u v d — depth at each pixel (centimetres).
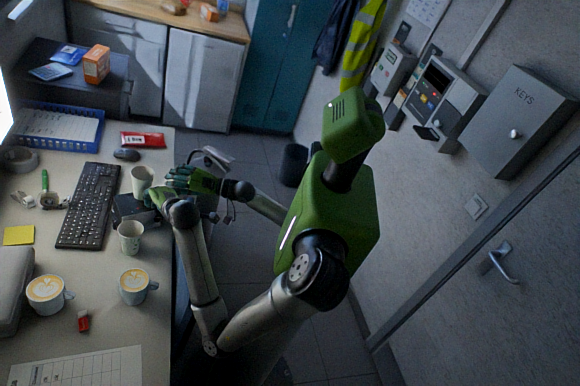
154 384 93.3
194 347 175.9
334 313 217.0
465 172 150.4
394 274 189.0
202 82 278.7
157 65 262.4
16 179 126.8
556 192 116.3
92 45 243.4
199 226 85.1
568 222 112.4
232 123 323.5
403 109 176.4
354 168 77.8
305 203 77.8
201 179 109.4
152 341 101.0
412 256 177.1
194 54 262.1
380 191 206.1
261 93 308.7
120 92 166.4
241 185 111.7
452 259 152.6
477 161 145.2
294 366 184.8
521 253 125.7
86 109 159.0
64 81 158.8
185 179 107.9
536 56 125.5
